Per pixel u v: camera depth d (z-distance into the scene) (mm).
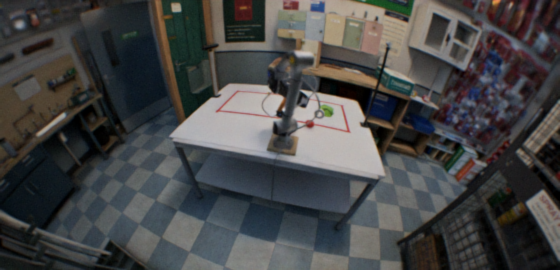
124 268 891
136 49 1808
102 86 1806
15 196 655
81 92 1457
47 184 1028
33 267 255
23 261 208
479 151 1387
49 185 1054
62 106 1325
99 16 1093
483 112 1061
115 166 1799
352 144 913
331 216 1352
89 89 1672
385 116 1592
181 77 1569
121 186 1566
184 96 1719
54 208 1114
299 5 1323
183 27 1293
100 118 1802
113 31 1368
